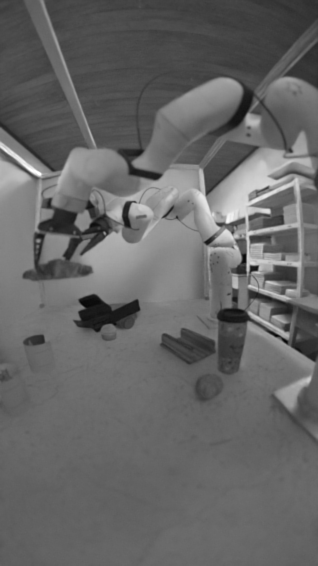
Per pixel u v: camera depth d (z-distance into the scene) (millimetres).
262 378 402
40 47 475
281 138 248
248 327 739
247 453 208
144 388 414
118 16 372
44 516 95
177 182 1179
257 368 448
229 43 573
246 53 632
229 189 3214
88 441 251
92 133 1827
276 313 1735
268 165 1939
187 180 1182
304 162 1331
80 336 722
